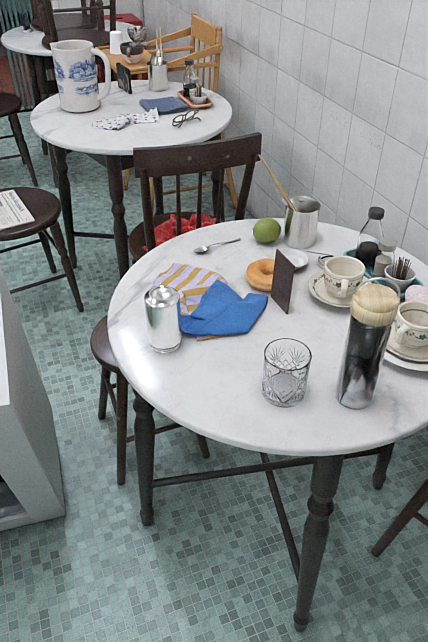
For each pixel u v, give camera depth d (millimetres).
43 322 2315
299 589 1276
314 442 907
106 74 2030
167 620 1407
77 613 1419
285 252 1317
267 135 2624
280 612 1423
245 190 1704
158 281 1244
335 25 1932
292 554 1368
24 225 2045
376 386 1004
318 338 1105
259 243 1380
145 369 1036
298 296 1212
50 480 1403
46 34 2910
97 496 1681
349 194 2089
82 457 1791
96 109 2122
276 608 1431
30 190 2259
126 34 3045
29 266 2635
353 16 1829
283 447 899
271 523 1614
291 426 932
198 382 1010
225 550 1551
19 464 1234
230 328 1104
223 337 1106
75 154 3644
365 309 827
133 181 3339
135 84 2362
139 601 1443
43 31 3083
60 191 2357
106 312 2368
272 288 1193
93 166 3502
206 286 1187
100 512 1640
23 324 2305
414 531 1597
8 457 1188
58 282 2535
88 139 1892
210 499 1675
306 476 1738
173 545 1561
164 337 1040
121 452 1644
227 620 1407
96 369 2102
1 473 1249
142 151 1501
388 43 1702
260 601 1444
